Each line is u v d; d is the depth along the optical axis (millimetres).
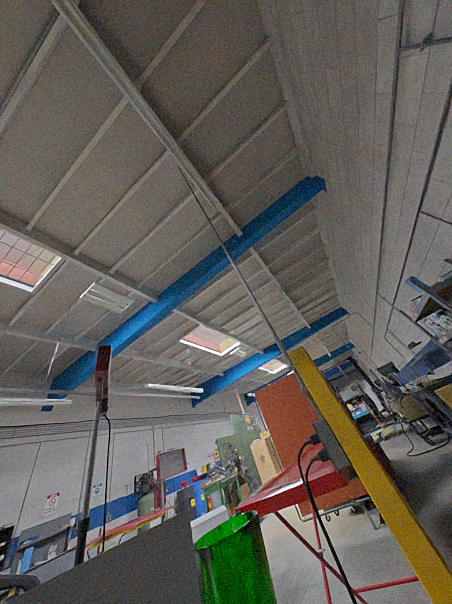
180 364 7262
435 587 350
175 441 7671
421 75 1247
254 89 2380
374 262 3298
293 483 798
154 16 1815
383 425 8792
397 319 3981
